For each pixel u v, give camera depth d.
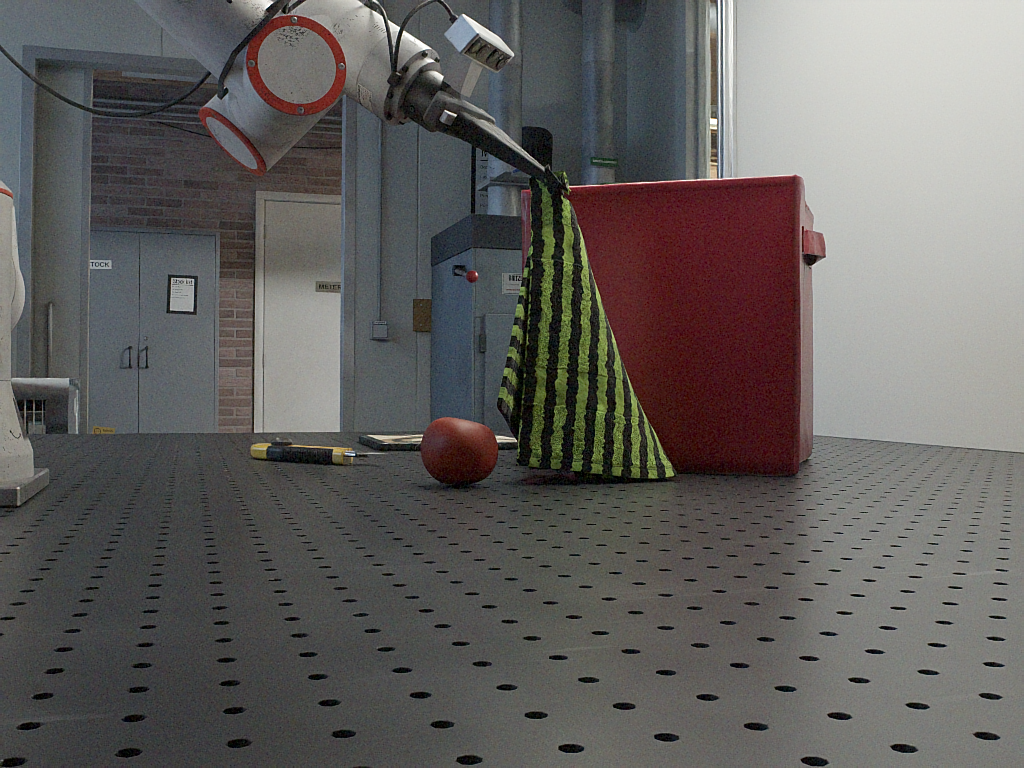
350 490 0.807
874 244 1.577
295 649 0.324
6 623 0.352
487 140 0.878
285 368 6.512
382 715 0.260
